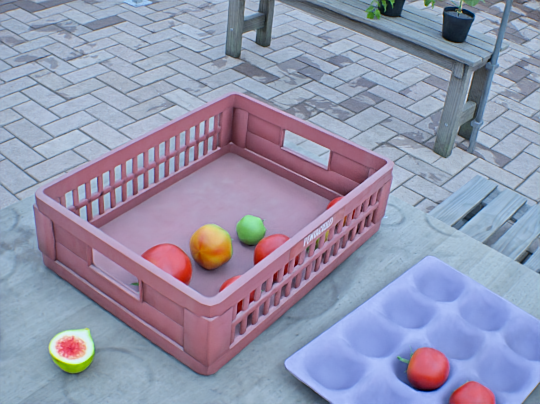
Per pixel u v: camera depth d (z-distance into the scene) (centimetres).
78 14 378.5
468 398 76.5
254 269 80.1
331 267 97.9
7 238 98.0
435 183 275.9
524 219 236.9
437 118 320.1
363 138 297.7
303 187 113.9
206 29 375.7
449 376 82.2
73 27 363.7
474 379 82.1
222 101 112.3
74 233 84.9
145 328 84.3
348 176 107.7
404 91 338.7
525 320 91.1
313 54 362.4
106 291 86.7
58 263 90.9
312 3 305.3
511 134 315.9
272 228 104.7
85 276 88.4
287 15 404.9
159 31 368.8
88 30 361.8
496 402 79.8
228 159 118.4
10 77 312.1
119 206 102.2
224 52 353.4
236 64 343.7
